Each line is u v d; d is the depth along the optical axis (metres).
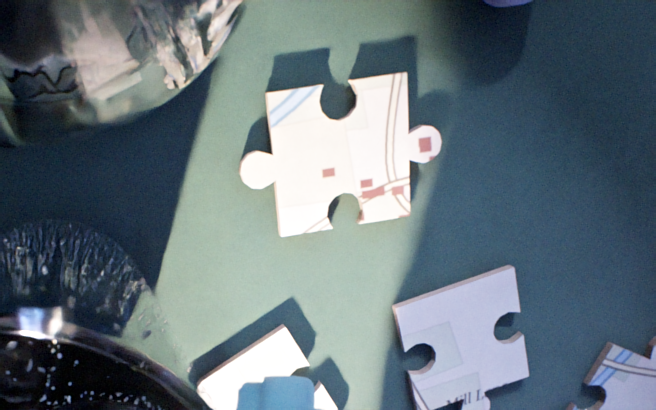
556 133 0.257
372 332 0.279
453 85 0.246
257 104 0.240
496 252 0.272
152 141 0.240
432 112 0.249
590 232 0.274
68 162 0.239
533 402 0.301
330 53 0.237
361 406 0.291
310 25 0.233
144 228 0.251
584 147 0.261
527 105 0.252
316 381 0.284
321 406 0.284
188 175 0.246
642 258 0.281
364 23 0.234
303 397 0.107
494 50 0.243
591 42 0.246
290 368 0.276
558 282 0.281
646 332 0.295
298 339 0.276
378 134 0.245
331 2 0.231
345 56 0.238
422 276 0.272
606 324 0.291
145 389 0.127
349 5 0.232
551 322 0.287
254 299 0.267
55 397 0.125
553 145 0.259
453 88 0.246
